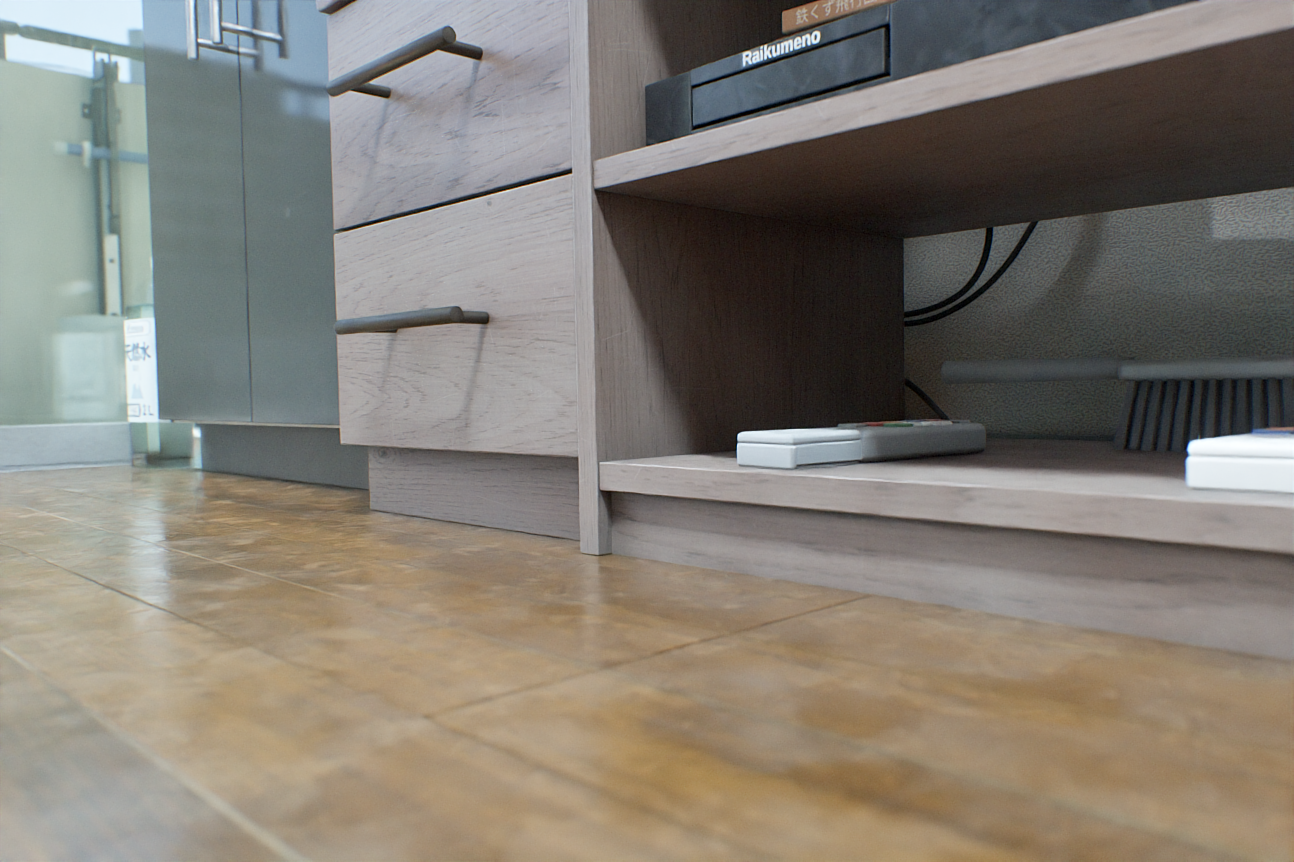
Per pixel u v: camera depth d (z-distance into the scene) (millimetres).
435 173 781
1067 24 461
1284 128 517
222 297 1248
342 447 1163
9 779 288
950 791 267
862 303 850
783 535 558
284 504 990
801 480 535
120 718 340
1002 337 915
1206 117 492
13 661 417
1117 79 427
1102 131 516
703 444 719
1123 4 443
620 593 532
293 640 444
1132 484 454
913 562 500
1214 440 435
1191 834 240
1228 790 265
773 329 770
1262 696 342
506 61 711
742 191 658
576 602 512
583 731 319
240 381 1220
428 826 252
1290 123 507
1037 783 271
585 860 232
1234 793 263
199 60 1267
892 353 882
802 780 276
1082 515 429
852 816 253
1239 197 773
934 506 479
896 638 428
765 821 251
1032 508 445
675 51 692
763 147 544
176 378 1372
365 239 862
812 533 544
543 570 604
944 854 232
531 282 701
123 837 248
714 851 235
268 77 1129
